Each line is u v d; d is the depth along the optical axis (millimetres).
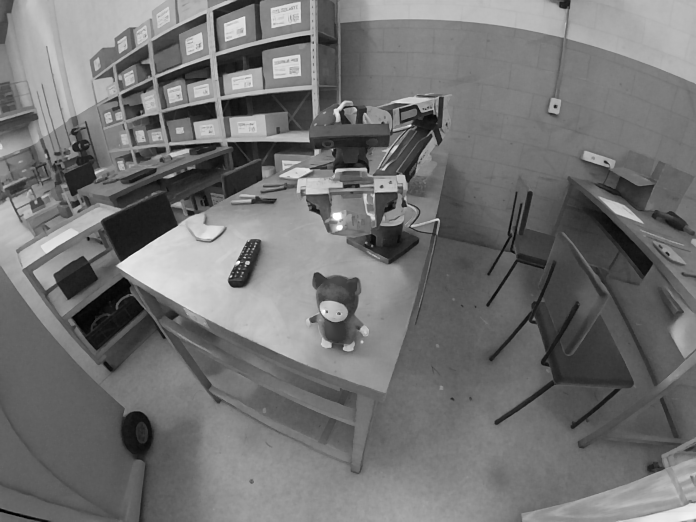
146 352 1269
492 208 2051
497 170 1868
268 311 478
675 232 840
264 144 2589
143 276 556
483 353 1315
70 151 4256
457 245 2275
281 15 1318
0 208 4749
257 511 697
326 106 2129
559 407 974
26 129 6343
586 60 1122
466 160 1935
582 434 827
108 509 468
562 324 699
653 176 1161
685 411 702
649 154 1191
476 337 1414
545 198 1800
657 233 808
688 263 587
